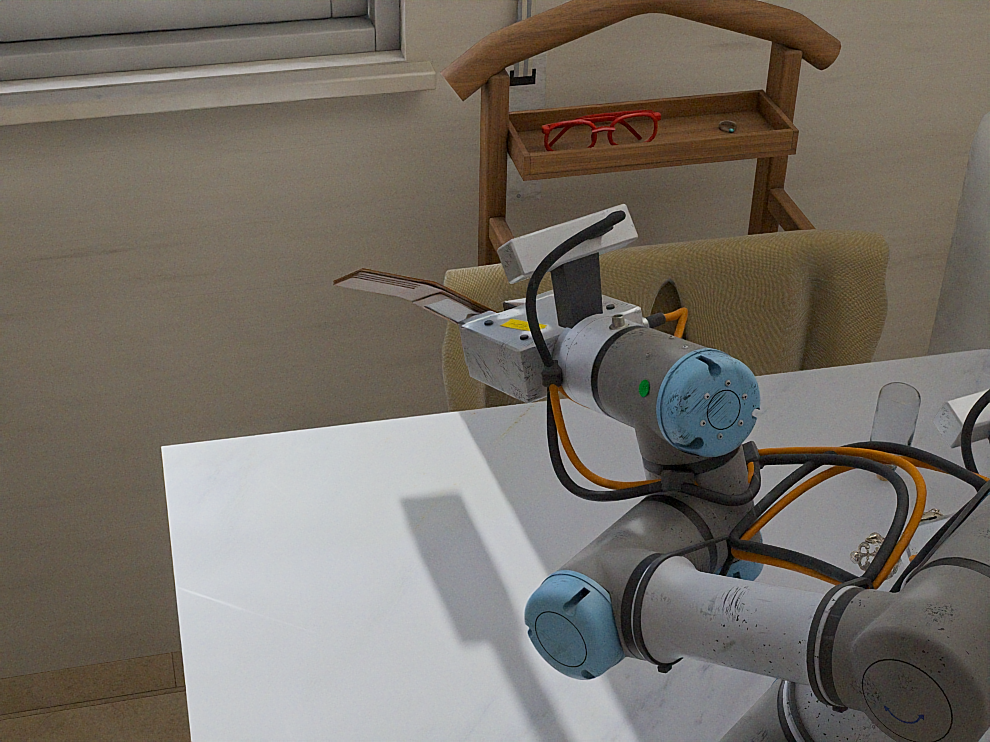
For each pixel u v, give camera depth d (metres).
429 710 1.325
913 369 1.745
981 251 1.865
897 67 2.068
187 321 2.025
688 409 0.948
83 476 2.119
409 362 2.142
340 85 1.858
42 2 1.821
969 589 0.810
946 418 1.102
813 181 2.136
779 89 1.846
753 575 1.022
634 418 0.995
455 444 1.619
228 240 1.975
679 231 2.129
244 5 1.880
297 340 2.081
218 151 1.906
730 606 0.880
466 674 1.359
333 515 1.524
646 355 0.985
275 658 1.369
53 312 1.973
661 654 0.919
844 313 1.853
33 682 2.293
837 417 1.670
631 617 0.912
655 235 2.124
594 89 1.981
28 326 1.975
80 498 2.137
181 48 1.856
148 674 2.337
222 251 1.982
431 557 1.479
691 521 0.980
